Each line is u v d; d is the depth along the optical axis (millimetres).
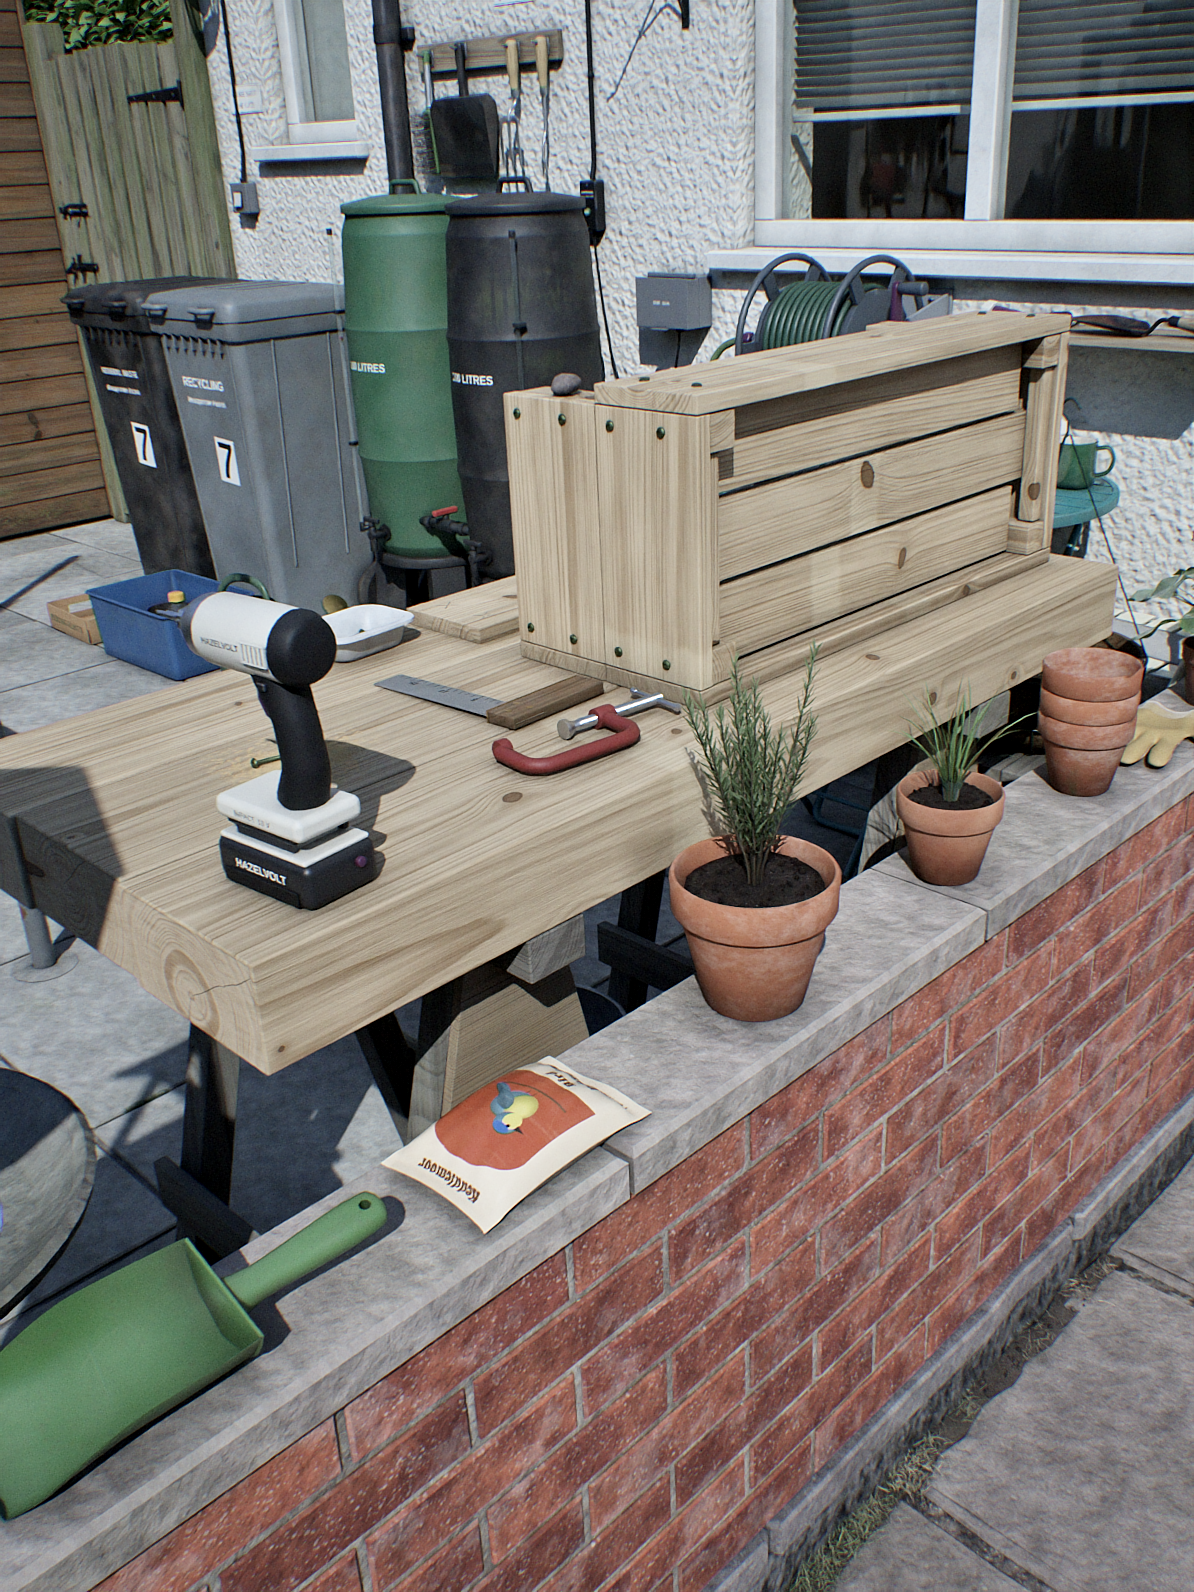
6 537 5839
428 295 3780
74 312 4501
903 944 1433
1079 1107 1877
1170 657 2653
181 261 5056
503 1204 1080
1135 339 2676
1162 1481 1691
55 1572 843
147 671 4239
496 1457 1150
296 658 1047
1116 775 1784
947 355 1640
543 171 3722
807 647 1599
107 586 4366
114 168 5166
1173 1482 1688
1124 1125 2030
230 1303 954
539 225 3440
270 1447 945
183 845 1244
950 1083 1574
